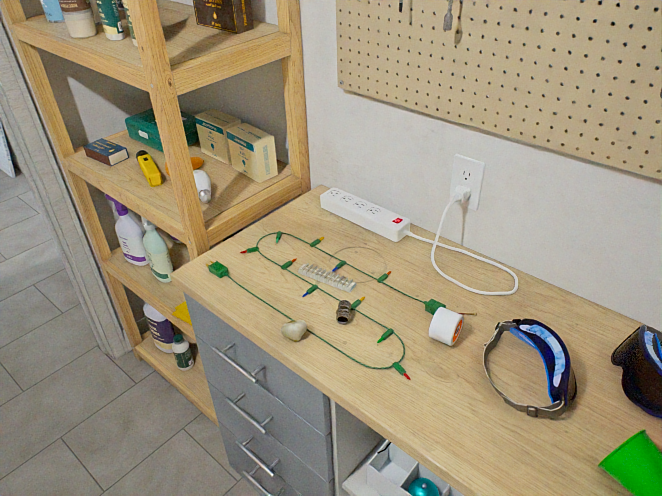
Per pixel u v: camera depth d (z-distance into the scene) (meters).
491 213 1.121
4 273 2.624
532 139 0.953
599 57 0.817
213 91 1.598
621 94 0.821
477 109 0.999
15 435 1.887
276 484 1.424
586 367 0.923
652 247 0.926
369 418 0.861
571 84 0.863
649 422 0.834
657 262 0.933
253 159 1.398
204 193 1.337
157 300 1.659
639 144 0.837
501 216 1.107
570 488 0.753
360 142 1.282
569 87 0.868
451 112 1.040
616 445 0.804
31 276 2.598
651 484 0.699
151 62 0.989
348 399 0.885
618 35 0.786
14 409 1.976
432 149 1.146
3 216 3.041
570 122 0.893
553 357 0.865
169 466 1.771
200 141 1.562
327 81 1.261
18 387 2.057
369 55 1.115
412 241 1.230
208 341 1.258
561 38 0.841
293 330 0.968
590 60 0.827
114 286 1.901
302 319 1.038
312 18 1.200
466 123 1.029
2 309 2.415
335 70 1.227
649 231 0.916
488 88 0.964
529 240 1.089
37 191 1.715
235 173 1.476
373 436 1.239
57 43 1.227
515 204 1.071
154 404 1.971
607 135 0.863
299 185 1.451
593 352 0.949
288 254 1.206
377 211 1.274
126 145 1.639
